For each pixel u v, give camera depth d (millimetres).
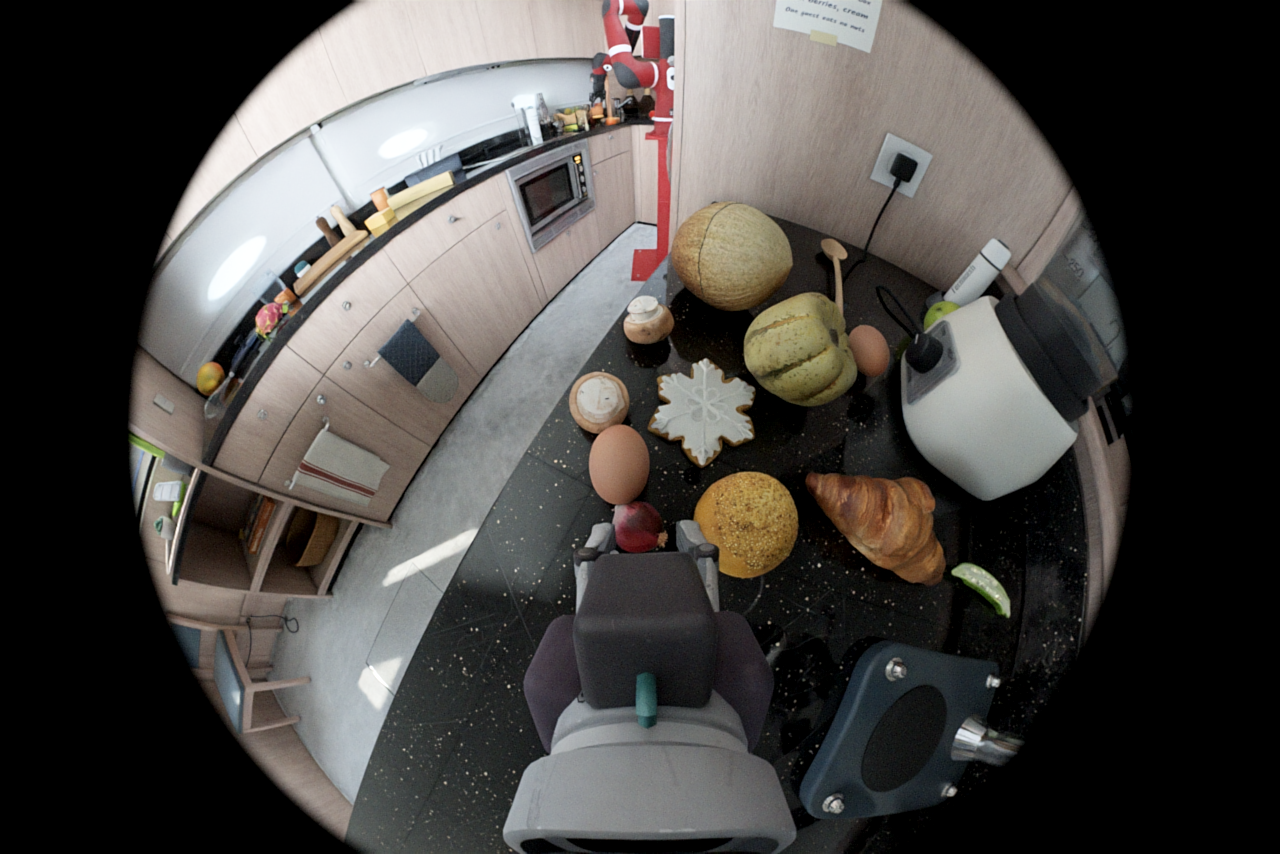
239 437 366
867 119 196
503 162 837
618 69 705
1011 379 96
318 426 630
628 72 712
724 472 203
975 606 120
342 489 730
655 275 320
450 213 787
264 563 513
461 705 128
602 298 1654
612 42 599
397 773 86
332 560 849
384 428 900
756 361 193
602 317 1567
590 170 1310
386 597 888
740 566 149
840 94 187
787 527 150
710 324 275
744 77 230
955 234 238
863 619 141
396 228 629
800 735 109
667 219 1456
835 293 302
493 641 153
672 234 557
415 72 443
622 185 1683
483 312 1181
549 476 208
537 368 1416
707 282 230
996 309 113
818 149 278
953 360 146
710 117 310
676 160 405
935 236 267
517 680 140
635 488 169
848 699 110
